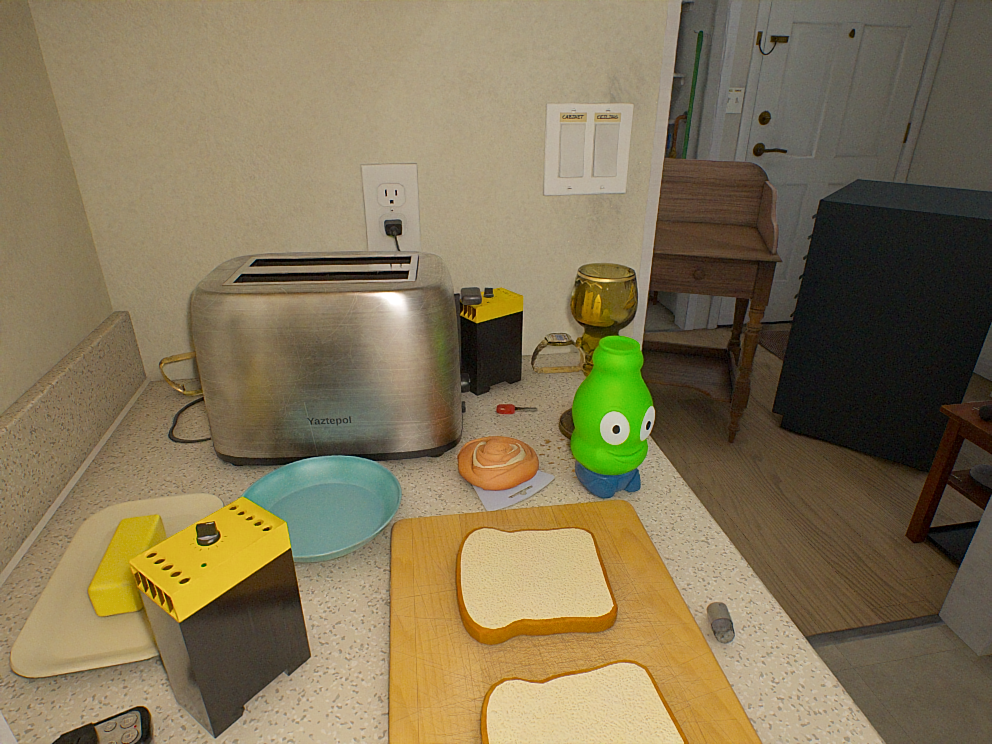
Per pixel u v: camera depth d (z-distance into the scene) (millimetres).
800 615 1636
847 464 2285
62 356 656
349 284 590
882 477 2211
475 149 782
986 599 1490
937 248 1966
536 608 436
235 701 385
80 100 681
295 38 694
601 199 840
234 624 368
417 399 622
